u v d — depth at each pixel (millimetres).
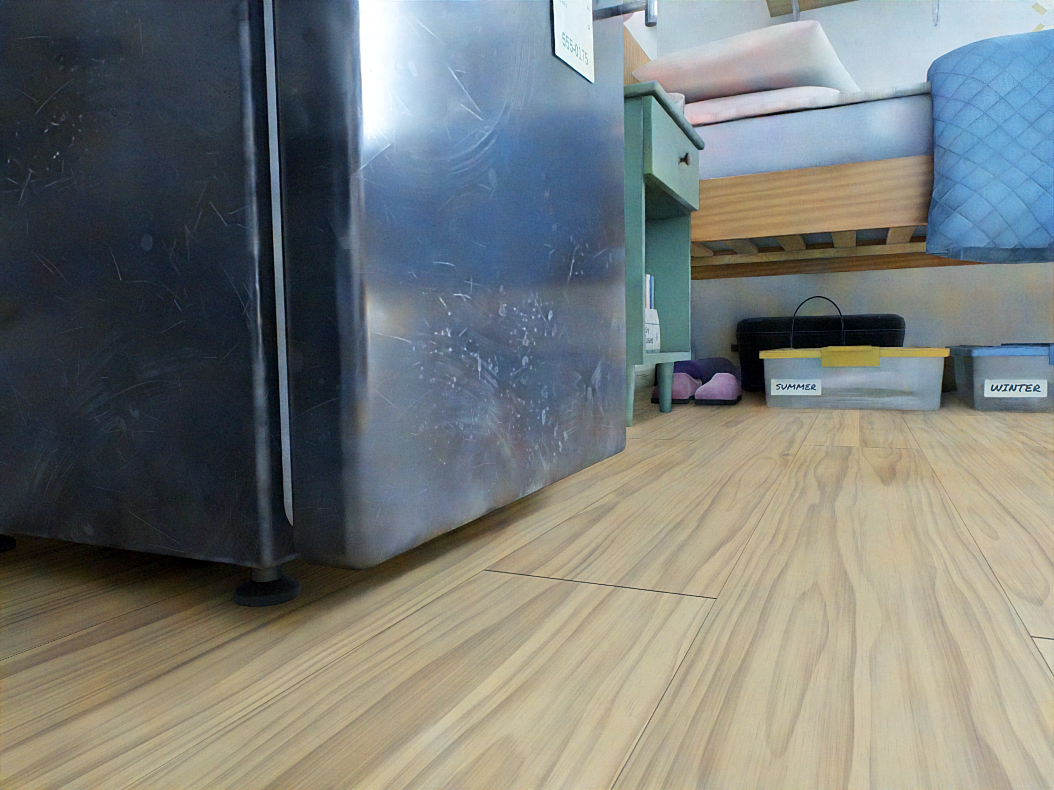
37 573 520
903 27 2488
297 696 327
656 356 1416
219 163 389
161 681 345
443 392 436
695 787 255
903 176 1551
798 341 2288
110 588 484
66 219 442
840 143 1627
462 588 471
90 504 451
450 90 439
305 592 468
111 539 446
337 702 321
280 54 367
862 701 313
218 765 273
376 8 371
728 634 388
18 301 467
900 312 2551
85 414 448
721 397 1832
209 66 387
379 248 376
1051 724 292
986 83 1418
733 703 314
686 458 995
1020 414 1500
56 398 458
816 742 282
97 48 421
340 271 362
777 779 258
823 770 263
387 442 384
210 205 393
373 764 272
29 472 474
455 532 615
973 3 2401
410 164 401
